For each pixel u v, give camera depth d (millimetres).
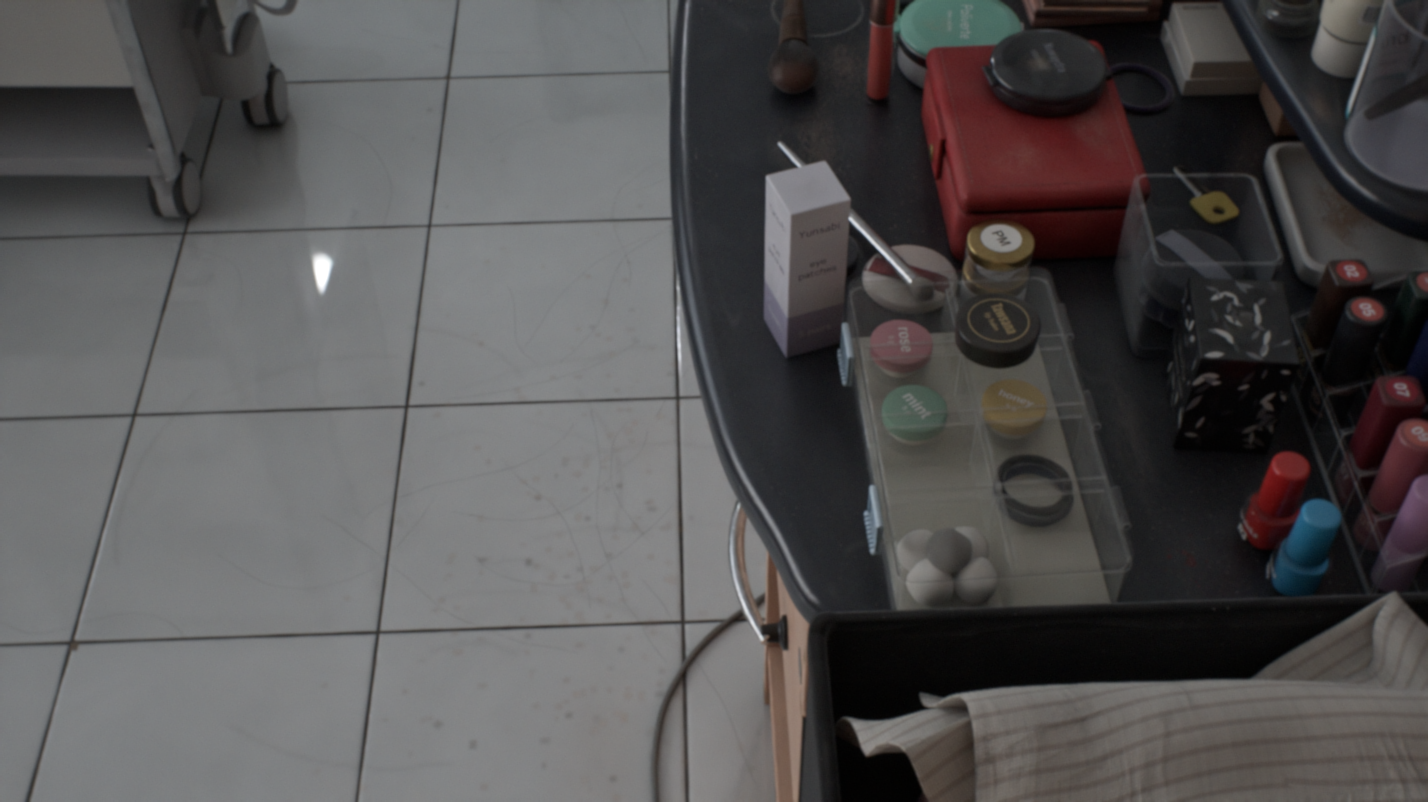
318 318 1911
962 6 1023
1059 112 910
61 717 1552
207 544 1689
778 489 803
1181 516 789
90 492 1737
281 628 1618
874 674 729
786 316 840
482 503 1722
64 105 2000
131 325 1906
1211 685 630
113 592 1649
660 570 1661
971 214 884
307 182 2076
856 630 701
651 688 1567
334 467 1757
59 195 2063
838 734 695
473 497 1728
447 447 1775
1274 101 979
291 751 1525
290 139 2134
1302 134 870
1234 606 701
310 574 1662
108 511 1720
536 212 2033
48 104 2002
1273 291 798
